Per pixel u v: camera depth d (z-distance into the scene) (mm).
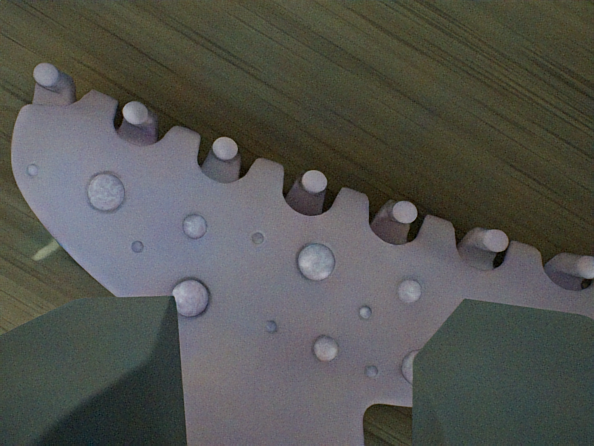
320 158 249
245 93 247
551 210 249
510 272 228
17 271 253
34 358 145
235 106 248
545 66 245
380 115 247
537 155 248
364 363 226
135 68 247
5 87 248
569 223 249
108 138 226
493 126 247
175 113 248
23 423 127
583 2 243
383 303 226
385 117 247
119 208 225
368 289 226
